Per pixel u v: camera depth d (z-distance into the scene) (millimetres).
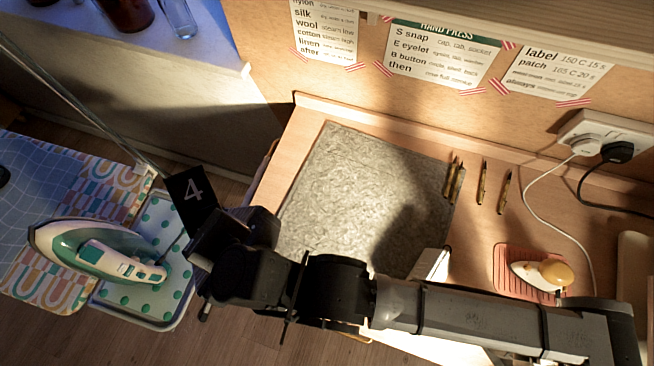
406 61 689
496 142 825
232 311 1542
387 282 314
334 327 293
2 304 1585
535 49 570
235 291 298
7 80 1672
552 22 347
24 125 2037
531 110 696
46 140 1985
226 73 879
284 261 320
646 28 340
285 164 872
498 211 793
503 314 307
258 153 1411
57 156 879
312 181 844
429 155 871
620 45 331
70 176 852
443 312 307
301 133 912
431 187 827
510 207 803
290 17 693
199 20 945
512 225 784
